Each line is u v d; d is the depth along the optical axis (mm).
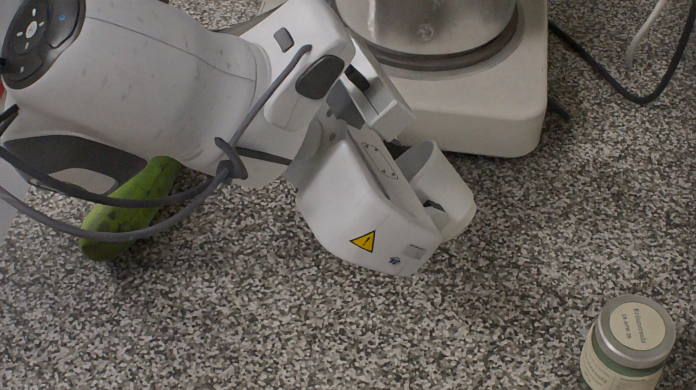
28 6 513
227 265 764
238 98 547
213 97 540
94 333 719
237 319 728
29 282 752
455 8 775
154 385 688
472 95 803
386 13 789
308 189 609
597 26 975
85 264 765
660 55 943
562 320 724
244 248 776
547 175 829
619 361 633
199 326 724
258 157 566
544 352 705
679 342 708
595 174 830
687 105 891
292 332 720
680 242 776
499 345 710
